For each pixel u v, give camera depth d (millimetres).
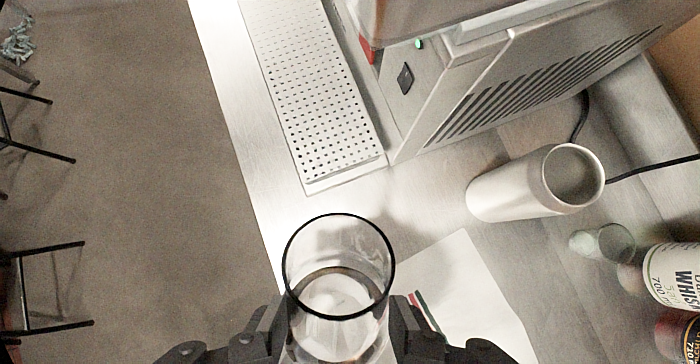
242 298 1241
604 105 449
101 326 1201
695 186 369
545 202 263
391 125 326
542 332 389
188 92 1421
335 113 378
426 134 310
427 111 235
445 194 422
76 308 1211
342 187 420
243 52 458
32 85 1403
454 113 271
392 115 311
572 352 385
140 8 1505
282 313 138
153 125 1382
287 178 420
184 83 1429
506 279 401
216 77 448
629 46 284
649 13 214
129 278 1242
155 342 1196
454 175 428
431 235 410
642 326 394
